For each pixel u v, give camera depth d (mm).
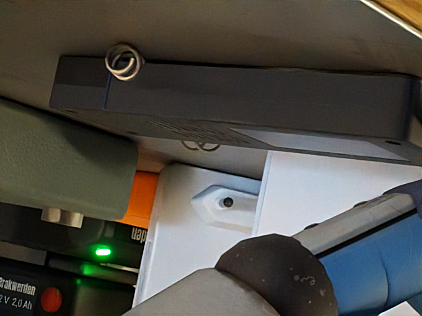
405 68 221
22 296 784
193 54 249
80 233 742
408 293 165
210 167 479
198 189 480
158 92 261
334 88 234
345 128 230
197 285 152
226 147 401
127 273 797
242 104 247
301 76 239
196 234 479
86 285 766
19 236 774
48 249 759
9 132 387
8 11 244
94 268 771
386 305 165
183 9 210
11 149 388
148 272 474
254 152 398
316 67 237
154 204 499
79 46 267
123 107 267
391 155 247
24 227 773
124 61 270
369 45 208
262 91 244
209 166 476
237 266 156
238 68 249
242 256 156
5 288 795
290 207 333
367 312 161
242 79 248
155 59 264
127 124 285
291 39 216
